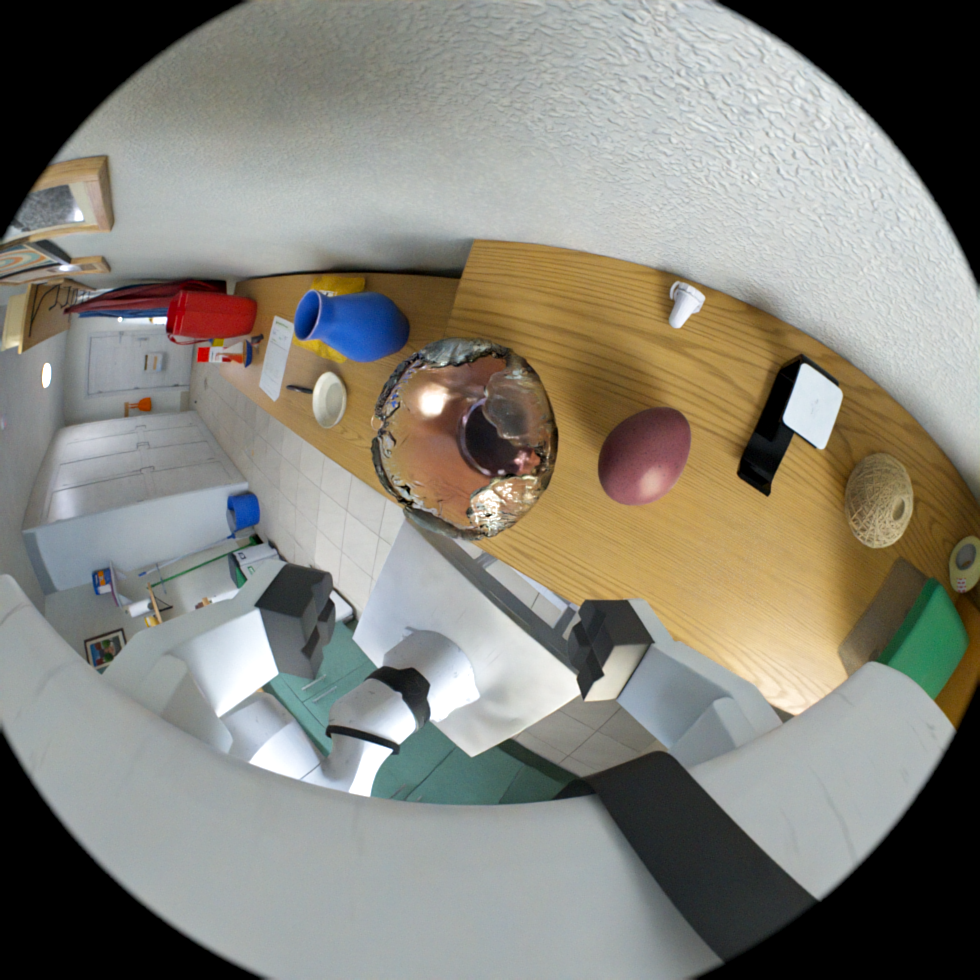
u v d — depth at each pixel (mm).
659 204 123
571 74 50
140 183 88
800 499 178
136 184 86
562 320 259
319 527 2148
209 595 2165
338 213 260
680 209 118
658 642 54
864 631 136
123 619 1434
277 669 53
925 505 92
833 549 162
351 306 387
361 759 315
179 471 2453
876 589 131
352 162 150
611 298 234
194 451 2885
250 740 248
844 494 153
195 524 2411
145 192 109
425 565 532
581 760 1359
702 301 186
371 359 460
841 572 157
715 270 162
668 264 192
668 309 212
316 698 1348
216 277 873
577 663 68
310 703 1341
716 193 87
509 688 487
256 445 2577
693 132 57
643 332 227
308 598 53
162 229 235
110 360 2629
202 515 2456
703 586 230
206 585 2236
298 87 57
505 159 130
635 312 227
